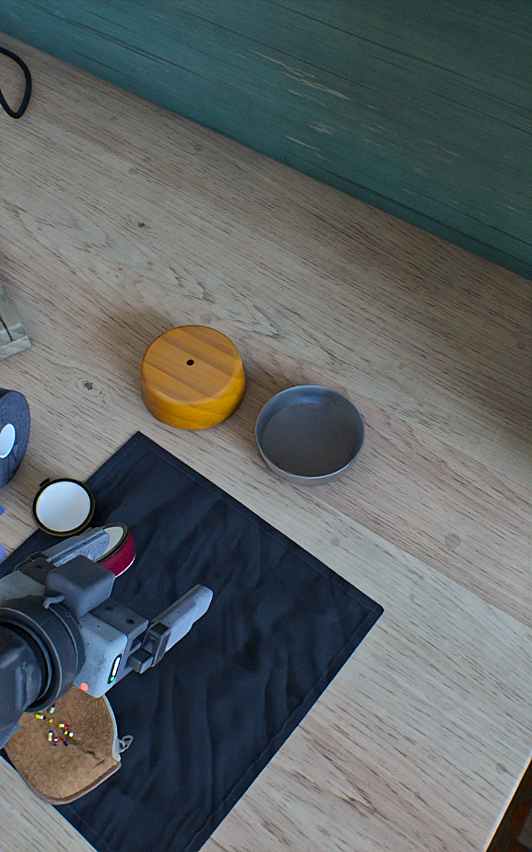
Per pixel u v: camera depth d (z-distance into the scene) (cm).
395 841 53.8
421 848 53.6
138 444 69.6
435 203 79.1
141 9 83.2
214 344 70.3
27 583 42.8
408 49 68.1
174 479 67.8
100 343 75.4
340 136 79.9
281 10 72.9
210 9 77.7
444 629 61.3
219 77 83.8
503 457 69.0
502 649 60.5
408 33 67.0
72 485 66.0
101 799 55.1
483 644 60.7
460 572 63.6
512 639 60.8
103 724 56.7
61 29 93.3
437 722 57.7
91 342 75.5
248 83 82.0
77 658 40.3
